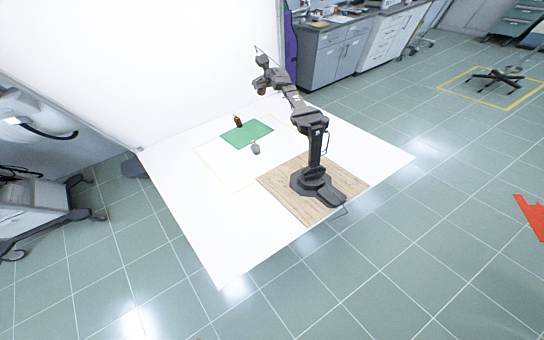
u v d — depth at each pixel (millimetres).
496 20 2944
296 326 1122
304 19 1855
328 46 1963
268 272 1306
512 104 2118
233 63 989
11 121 1000
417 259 1280
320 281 1249
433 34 3373
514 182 1557
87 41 634
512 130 1892
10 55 570
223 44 882
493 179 1589
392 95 2398
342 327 1103
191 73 912
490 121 1990
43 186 1503
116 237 1551
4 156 1570
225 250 727
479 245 1301
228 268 688
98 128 861
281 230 756
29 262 1484
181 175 969
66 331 1198
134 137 1027
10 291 1368
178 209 852
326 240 1403
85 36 622
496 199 1484
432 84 2470
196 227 793
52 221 1484
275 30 966
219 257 714
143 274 1364
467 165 1691
